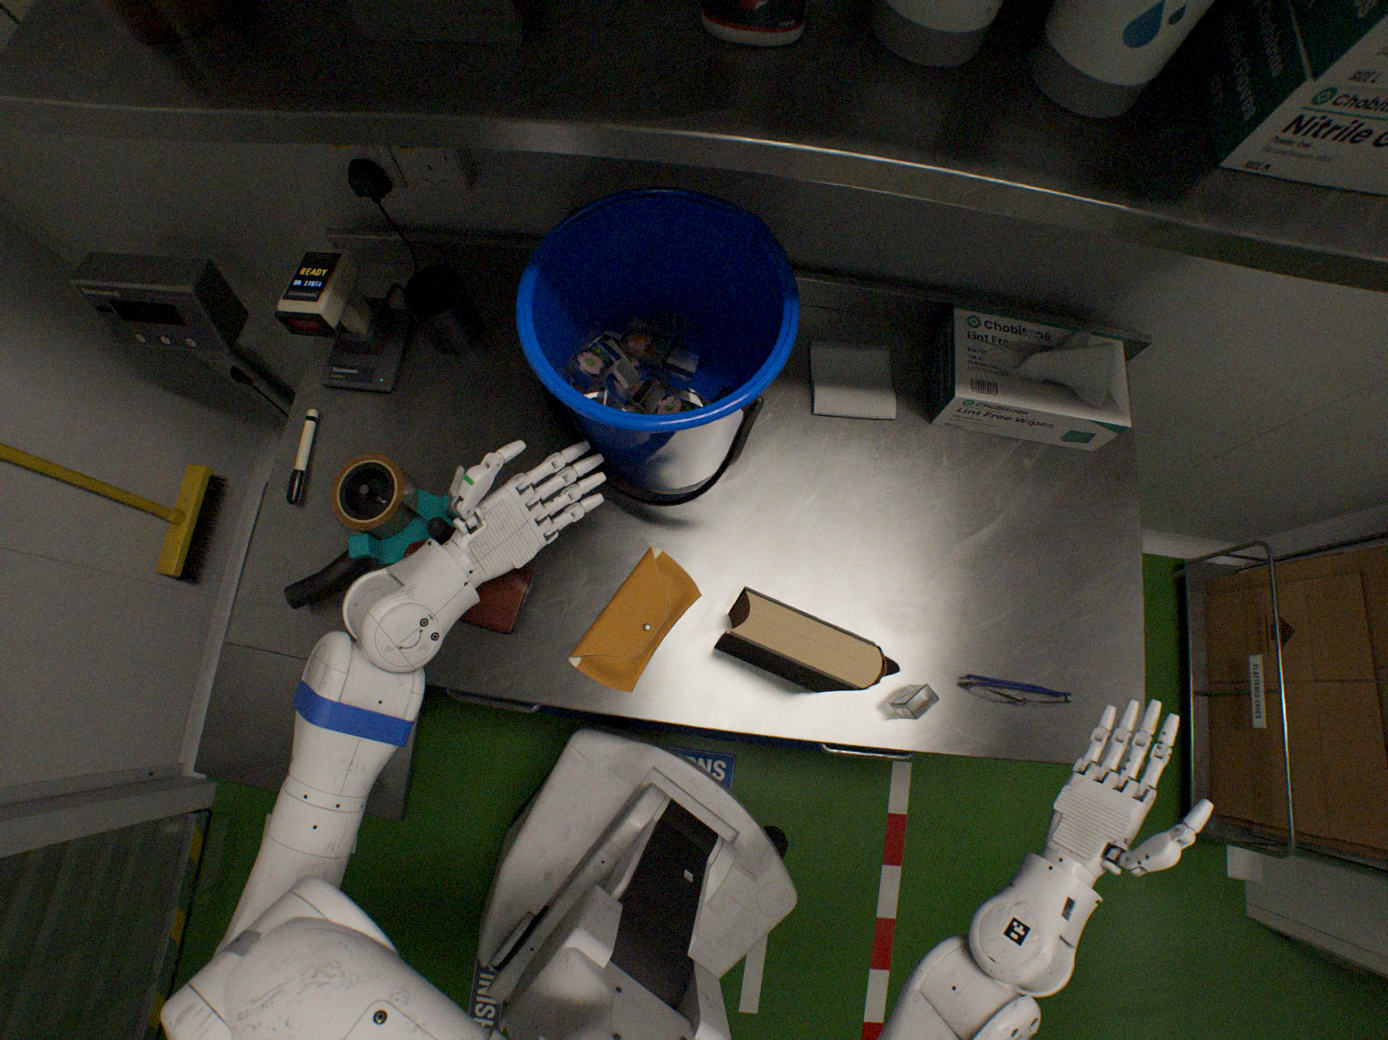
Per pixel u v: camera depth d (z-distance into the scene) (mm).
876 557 812
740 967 1443
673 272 748
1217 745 1472
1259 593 1436
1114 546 818
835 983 1432
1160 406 1061
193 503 1385
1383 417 960
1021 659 779
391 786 1489
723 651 773
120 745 1309
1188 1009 1403
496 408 861
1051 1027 1396
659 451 676
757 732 756
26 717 1085
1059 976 511
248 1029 279
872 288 847
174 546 1356
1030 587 803
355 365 860
